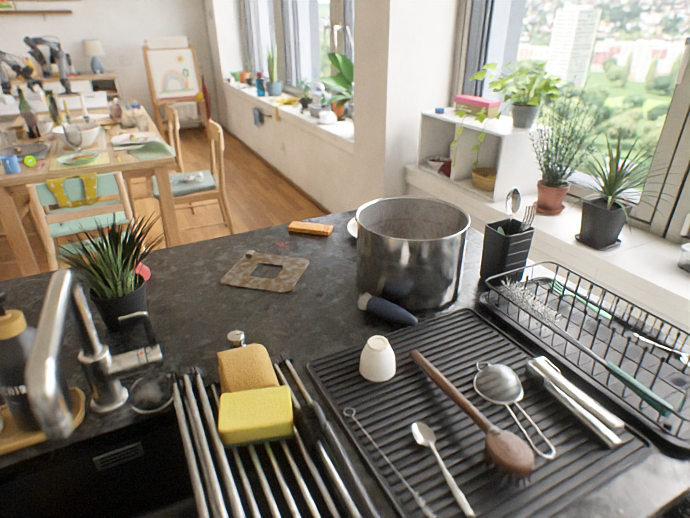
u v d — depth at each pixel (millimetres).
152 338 687
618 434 627
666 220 1626
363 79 2361
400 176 2475
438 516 531
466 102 2204
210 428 625
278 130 4304
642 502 545
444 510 537
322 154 3485
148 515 743
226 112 6089
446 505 539
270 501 543
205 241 1194
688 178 1533
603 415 609
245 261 1088
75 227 2108
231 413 617
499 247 930
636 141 1522
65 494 663
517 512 534
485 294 931
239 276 1026
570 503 540
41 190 1949
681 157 1538
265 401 635
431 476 574
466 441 623
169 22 5765
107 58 5633
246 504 765
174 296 960
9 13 4979
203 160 5064
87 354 643
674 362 757
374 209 1010
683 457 599
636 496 552
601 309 885
